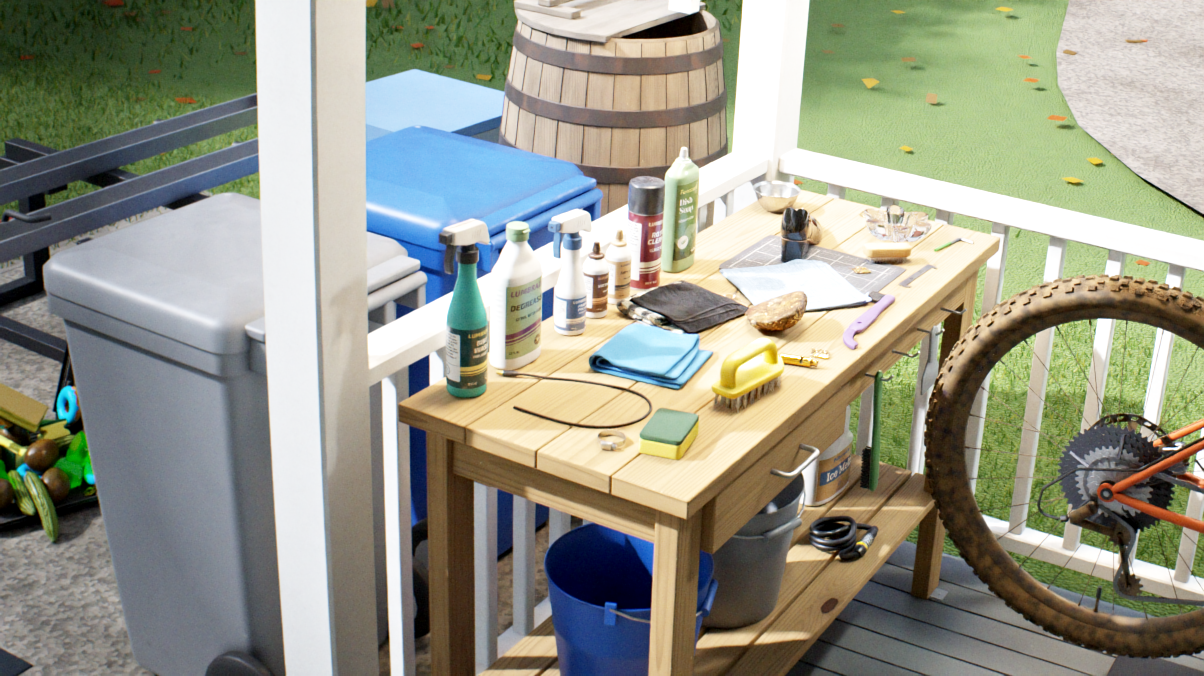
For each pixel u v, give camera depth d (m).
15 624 3.039
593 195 3.359
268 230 2.219
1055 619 2.892
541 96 3.602
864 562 3.163
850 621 3.424
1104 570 3.510
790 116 3.558
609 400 2.469
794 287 2.956
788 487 2.997
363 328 2.323
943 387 2.854
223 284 2.621
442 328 2.538
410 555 2.619
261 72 2.147
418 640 3.185
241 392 2.589
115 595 3.183
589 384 2.510
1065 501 4.025
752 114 3.525
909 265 3.136
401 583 2.612
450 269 2.335
